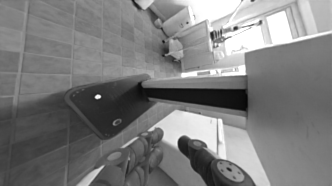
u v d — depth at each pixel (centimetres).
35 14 41.0
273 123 14.6
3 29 34.2
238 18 137.6
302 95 8.8
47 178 38.3
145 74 69.5
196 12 136.6
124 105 51.0
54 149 40.8
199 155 7.3
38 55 40.3
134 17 96.1
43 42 42.0
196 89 36.3
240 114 30.6
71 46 50.2
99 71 60.6
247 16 132.1
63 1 49.7
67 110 45.8
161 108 117.9
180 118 111.2
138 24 100.1
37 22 41.2
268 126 16.4
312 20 95.5
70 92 33.2
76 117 48.3
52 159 40.0
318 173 8.3
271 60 12.7
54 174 40.0
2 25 34.2
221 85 29.5
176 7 125.6
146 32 110.8
